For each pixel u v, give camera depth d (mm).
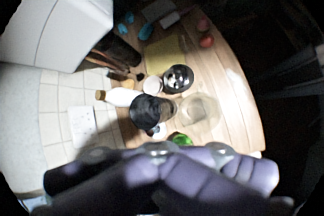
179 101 394
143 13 481
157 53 440
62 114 226
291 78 258
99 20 154
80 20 129
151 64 445
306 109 518
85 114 277
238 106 302
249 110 284
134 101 254
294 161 529
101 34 192
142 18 501
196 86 367
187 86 317
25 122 114
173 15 364
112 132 389
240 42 968
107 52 321
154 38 455
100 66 435
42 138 148
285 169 591
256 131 268
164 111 233
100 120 355
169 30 422
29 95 138
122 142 419
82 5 102
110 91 285
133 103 255
